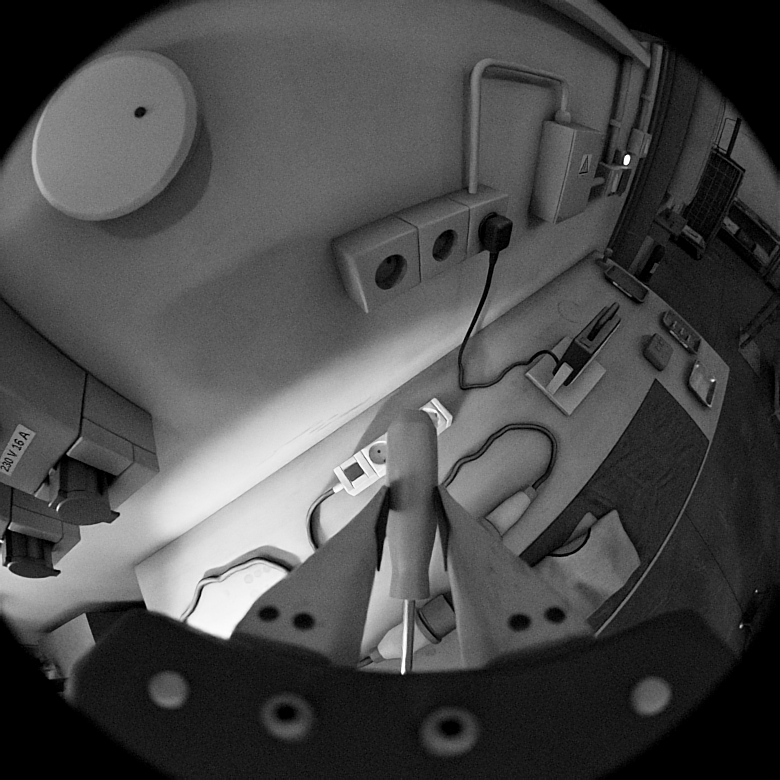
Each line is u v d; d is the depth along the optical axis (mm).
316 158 171
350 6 72
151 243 141
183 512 388
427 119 185
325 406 436
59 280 101
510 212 351
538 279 584
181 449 298
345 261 237
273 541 419
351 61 115
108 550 306
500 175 284
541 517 386
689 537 848
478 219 265
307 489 461
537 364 510
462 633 51
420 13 89
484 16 96
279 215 192
